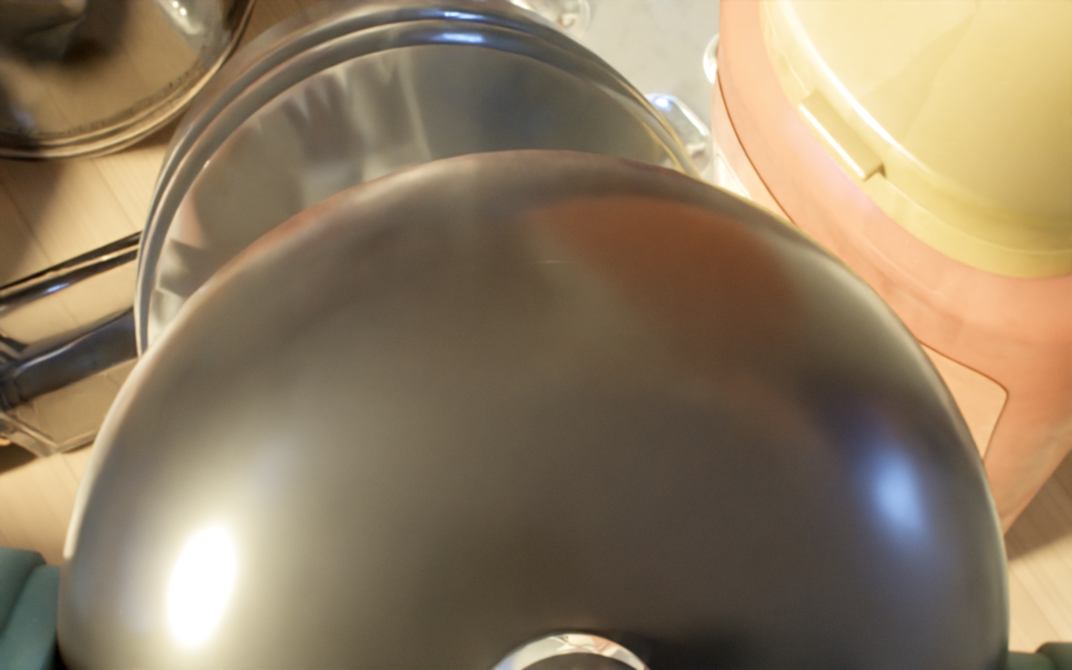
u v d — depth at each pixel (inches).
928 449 5.84
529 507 5.53
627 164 6.01
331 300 5.67
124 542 5.74
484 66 9.11
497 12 9.92
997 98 14.11
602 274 5.65
